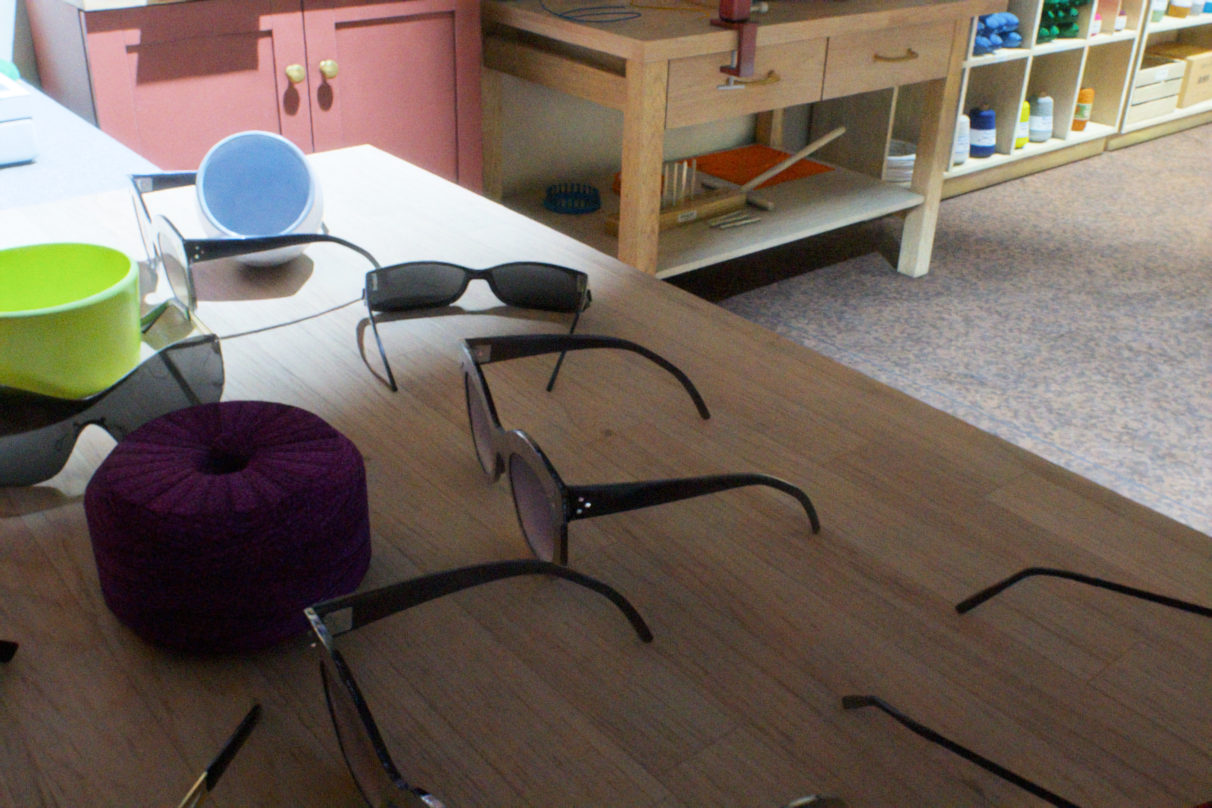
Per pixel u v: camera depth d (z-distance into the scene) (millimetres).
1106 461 2340
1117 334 2899
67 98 2063
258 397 647
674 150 3313
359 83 2251
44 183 1339
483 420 553
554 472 467
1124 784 413
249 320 736
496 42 2649
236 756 412
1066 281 3205
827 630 485
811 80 2604
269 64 2120
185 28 1990
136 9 1926
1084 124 4214
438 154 2430
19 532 526
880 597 506
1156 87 4424
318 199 782
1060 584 518
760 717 438
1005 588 488
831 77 2644
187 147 2082
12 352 607
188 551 426
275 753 414
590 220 2821
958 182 3833
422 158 2409
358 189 972
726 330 747
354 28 2200
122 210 909
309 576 450
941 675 462
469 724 430
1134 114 4391
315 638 380
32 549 515
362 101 2270
